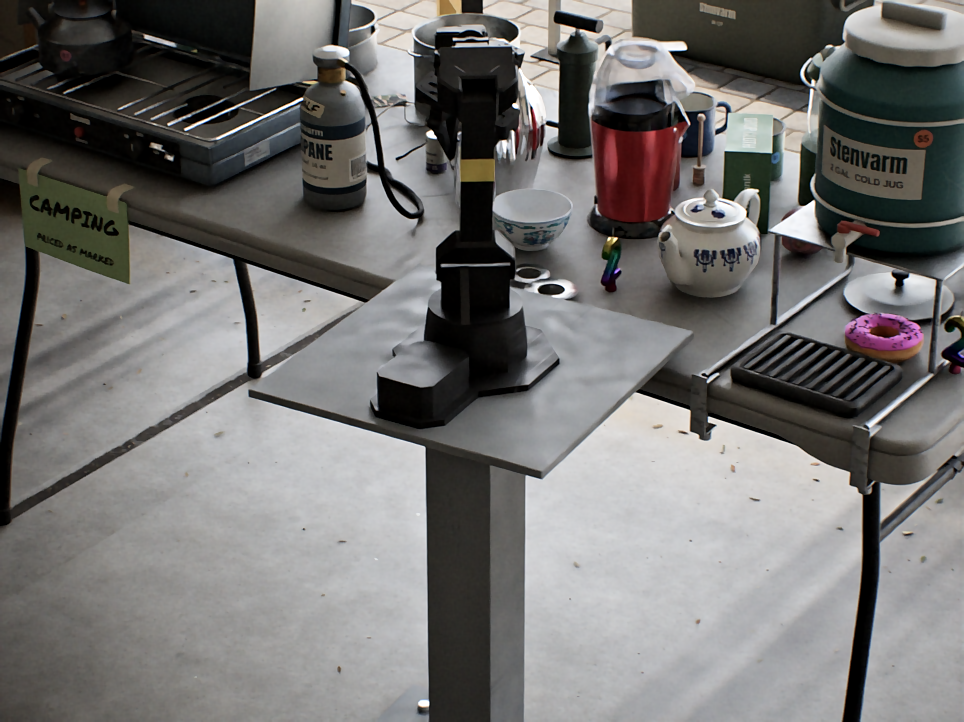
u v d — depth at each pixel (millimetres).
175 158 3851
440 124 3424
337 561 4291
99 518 4422
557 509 4442
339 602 4177
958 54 3182
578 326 3355
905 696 3930
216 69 4150
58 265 5353
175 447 4647
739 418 3270
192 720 3881
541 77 6334
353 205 3785
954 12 3284
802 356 3318
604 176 3675
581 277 3574
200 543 4345
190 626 4115
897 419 3197
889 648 4049
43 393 4838
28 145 4019
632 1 6487
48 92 4003
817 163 3327
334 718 3885
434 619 3425
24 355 4289
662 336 3328
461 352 3171
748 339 3377
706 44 6388
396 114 4131
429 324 3226
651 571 4258
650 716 3886
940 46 3174
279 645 4064
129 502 4470
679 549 4321
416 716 3867
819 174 3318
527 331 3322
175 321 5112
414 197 3807
